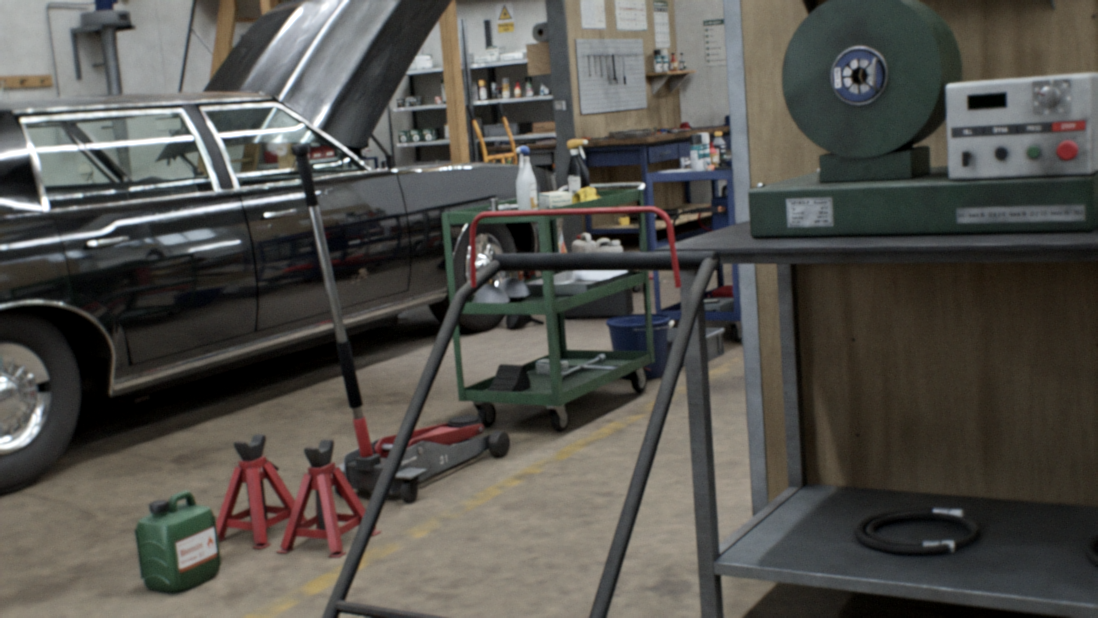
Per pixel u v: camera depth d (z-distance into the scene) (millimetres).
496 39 13333
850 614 3088
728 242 2856
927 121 2717
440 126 13854
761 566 2909
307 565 3731
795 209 2818
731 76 3428
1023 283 3154
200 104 5742
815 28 2790
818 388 3460
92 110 5244
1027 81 2542
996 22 3083
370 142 14346
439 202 6821
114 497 4597
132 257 5071
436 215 6789
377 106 6863
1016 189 2586
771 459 3562
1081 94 2497
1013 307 3176
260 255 5668
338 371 6576
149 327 5150
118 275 5005
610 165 10674
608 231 10748
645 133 10650
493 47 13109
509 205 5256
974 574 2765
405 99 14017
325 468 3856
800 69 2822
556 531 3855
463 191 7016
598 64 11026
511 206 5275
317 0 7925
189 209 5361
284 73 7403
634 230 10628
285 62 7487
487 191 7210
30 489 4792
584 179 5476
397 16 7373
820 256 2718
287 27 7789
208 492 4565
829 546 3000
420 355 6834
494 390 5143
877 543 2941
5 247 4607
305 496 3858
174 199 5344
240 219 5591
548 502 4141
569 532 3837
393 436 4500
